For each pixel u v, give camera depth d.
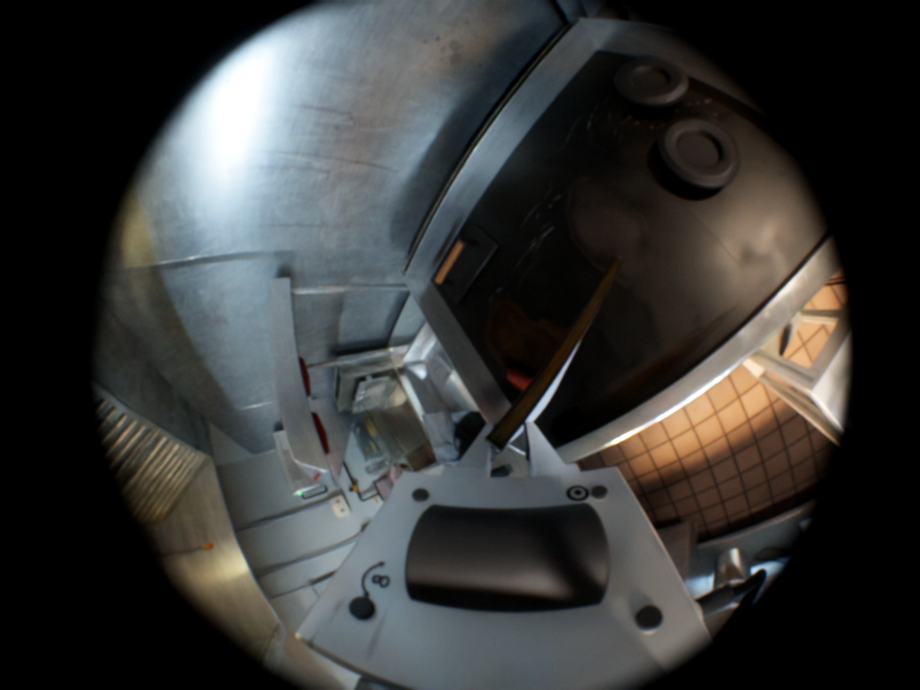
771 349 0.366
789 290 0.107
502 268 0.522
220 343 0.467
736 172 0.110
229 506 0.844
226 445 0.882
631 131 0.227
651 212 0.265
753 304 0.174
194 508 0.356
